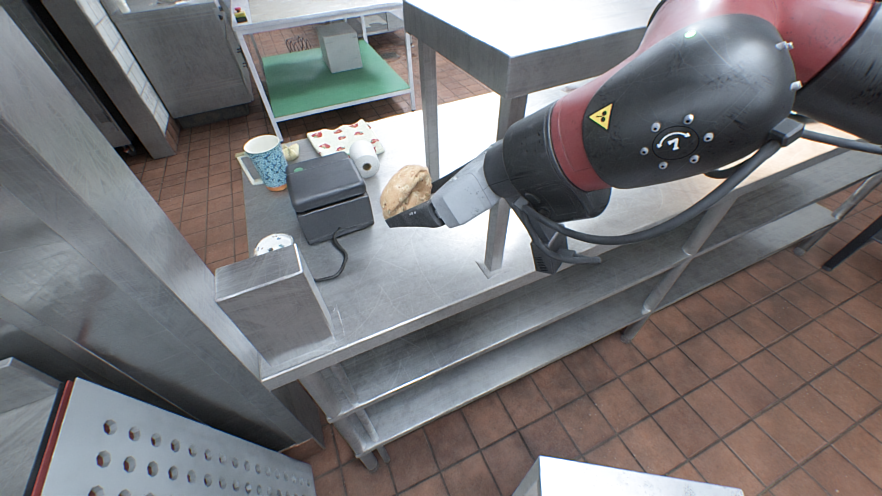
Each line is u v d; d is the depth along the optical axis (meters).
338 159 0.815
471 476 1.196
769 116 0.192
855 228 1.896
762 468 1.169
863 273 1.690
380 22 4.394
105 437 0.570
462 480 1.189
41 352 0.561
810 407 1.291
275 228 0.799
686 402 1.325
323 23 5.464
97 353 0.606
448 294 0.645
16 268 0.465
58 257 0.478
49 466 0.488
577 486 0.594
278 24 2.346
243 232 2.133
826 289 1.639
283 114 2.742
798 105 0.291
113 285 0.536
